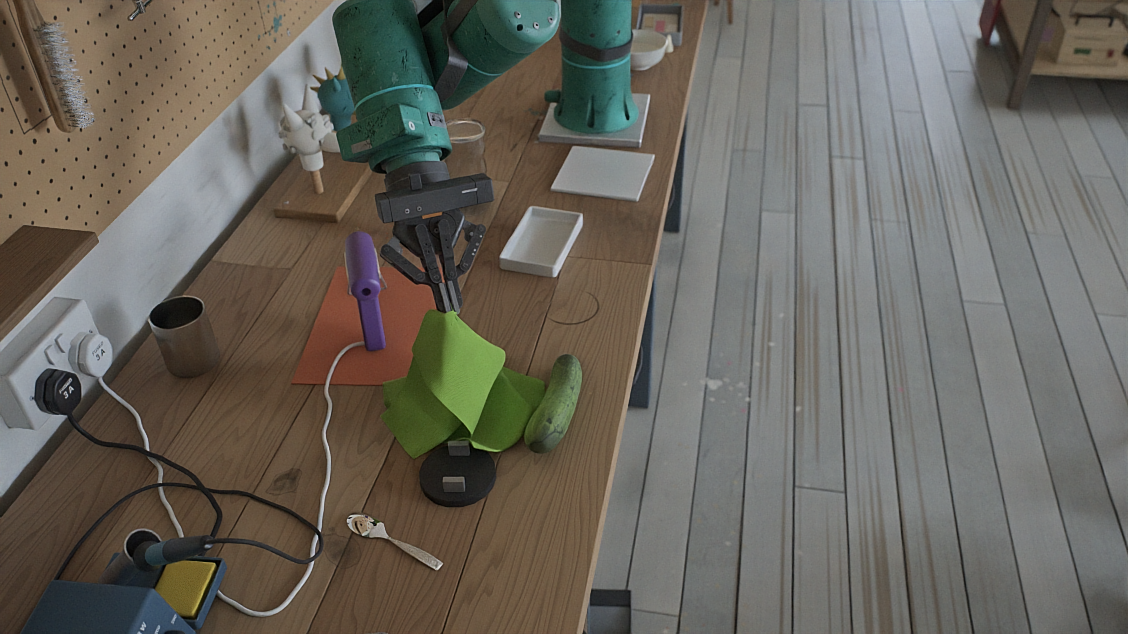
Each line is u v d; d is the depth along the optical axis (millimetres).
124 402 1221
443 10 1123
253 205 1641
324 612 985
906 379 2548
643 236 1504
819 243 3043
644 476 2305
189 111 1379
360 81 1080
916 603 2016
